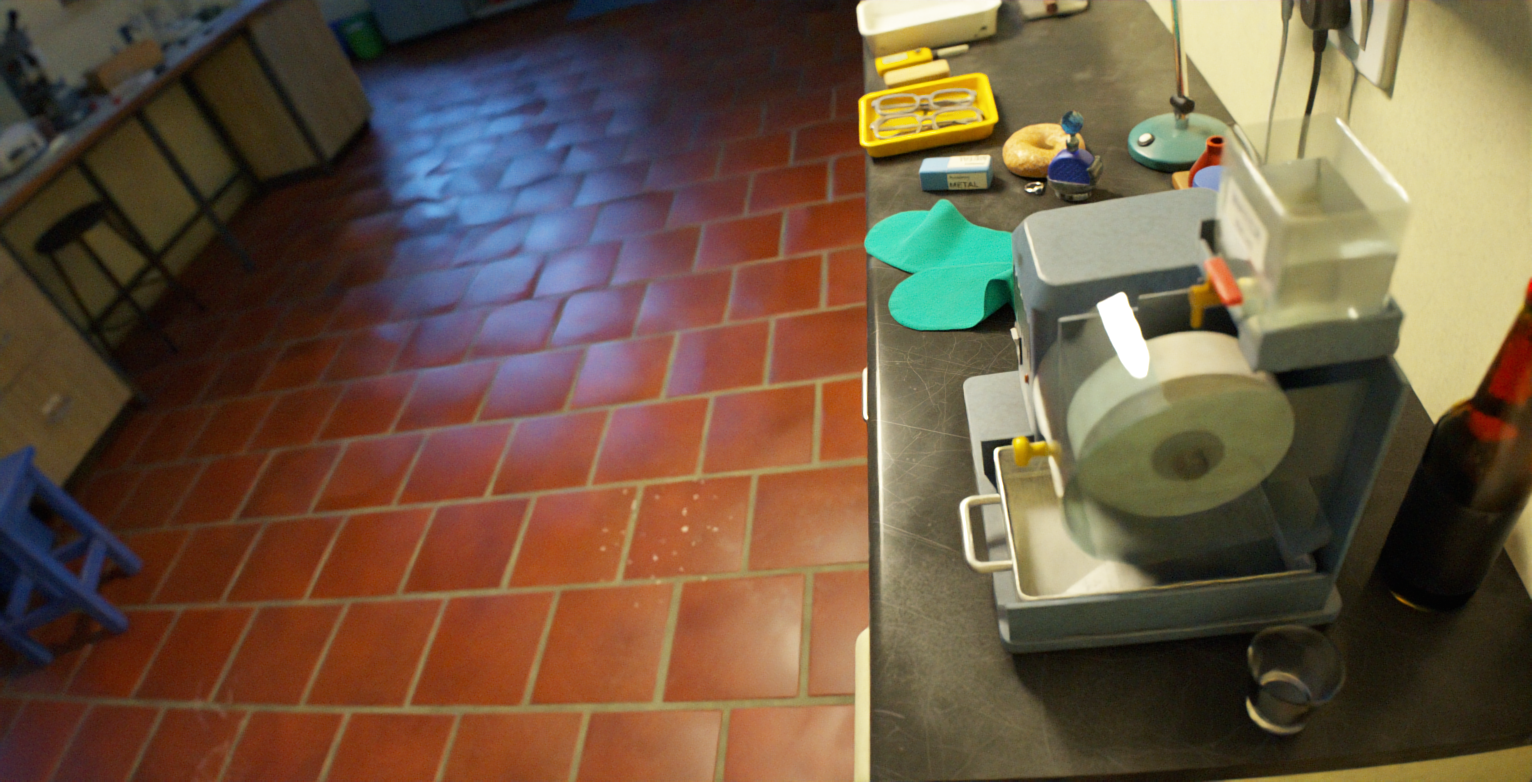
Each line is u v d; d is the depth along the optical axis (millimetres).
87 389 2542
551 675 1587
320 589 1910
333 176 3848
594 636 1626
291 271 3215
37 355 2386
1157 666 513
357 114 4046
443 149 3701
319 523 2080
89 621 2041
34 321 2380
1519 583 477
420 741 1551
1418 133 544
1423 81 526
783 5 3910
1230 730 473
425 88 4450
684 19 4120
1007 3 1293
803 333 2126
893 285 854
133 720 1759
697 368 2134
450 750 1524
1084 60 1097
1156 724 488
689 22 4067
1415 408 590
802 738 1375
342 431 2340
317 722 1639
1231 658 503
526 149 3443
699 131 3135
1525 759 444
